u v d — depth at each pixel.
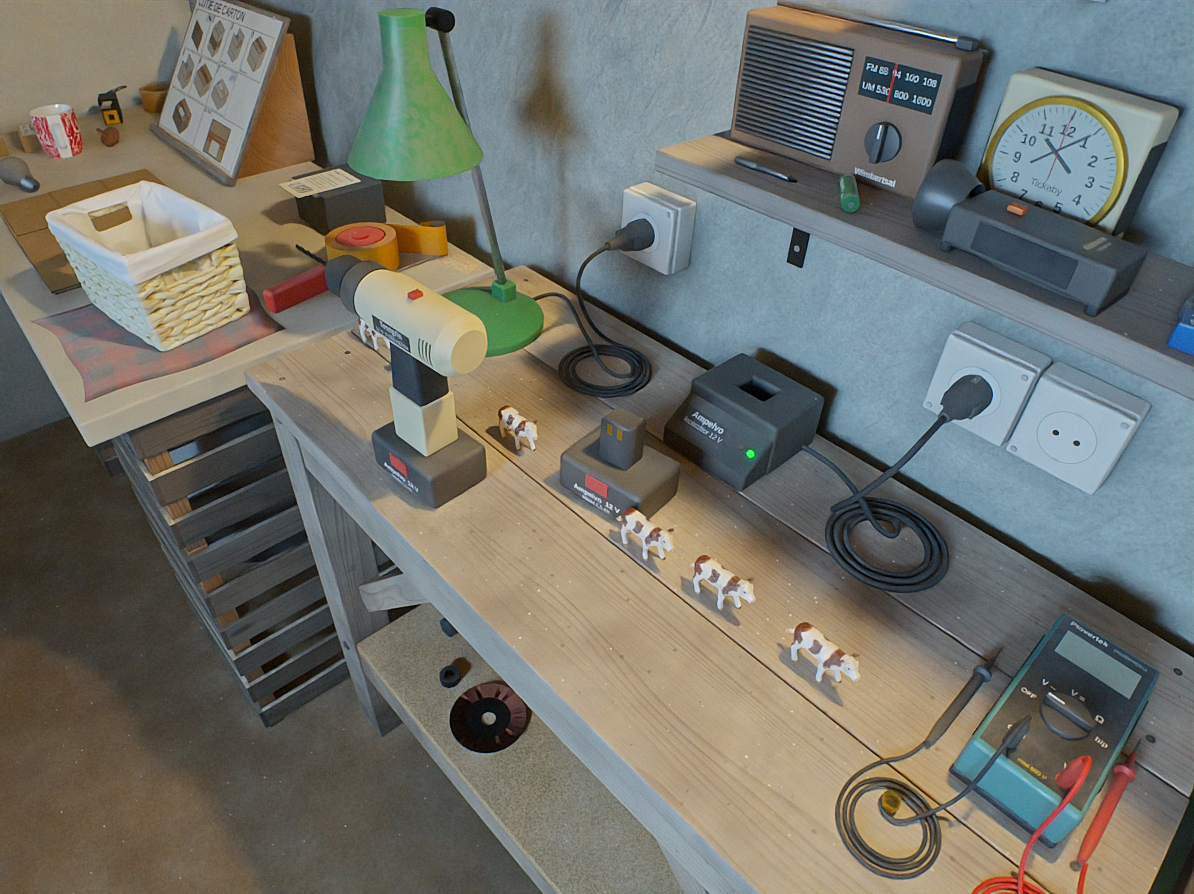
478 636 0.748
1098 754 0.526
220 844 1.249
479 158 0.829
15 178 1.379
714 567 0.668
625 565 0.716
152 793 1.308
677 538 0.746
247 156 1.449
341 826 1.286
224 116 1.451
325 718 1.441
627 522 0.713
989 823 0.537
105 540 1.757
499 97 1.085
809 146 0.660
